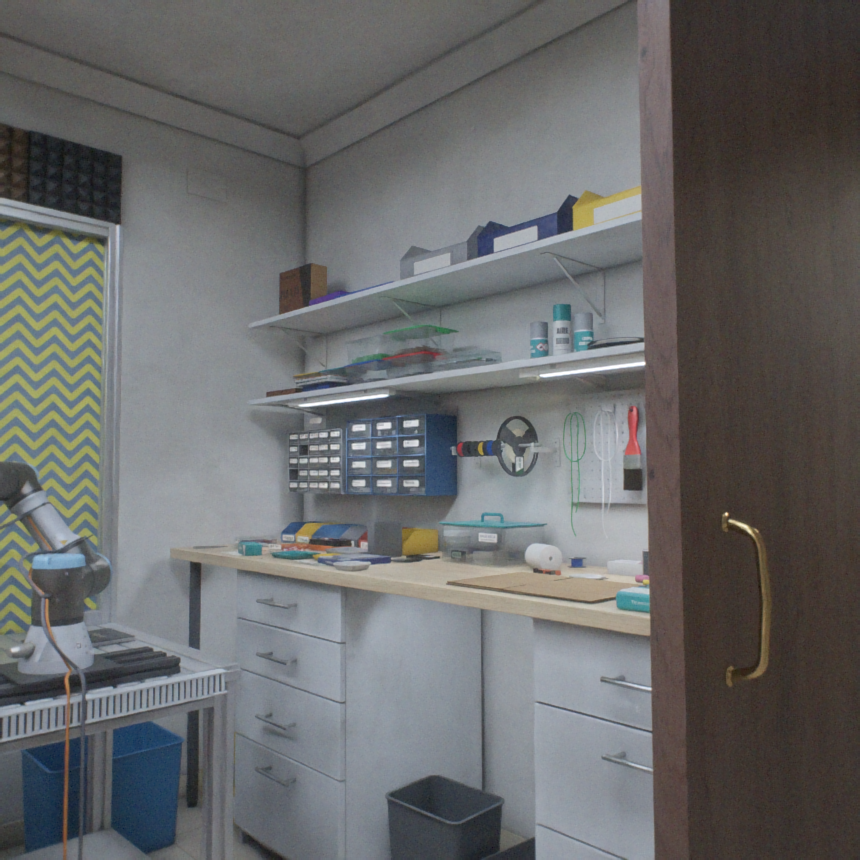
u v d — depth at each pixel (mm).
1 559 1944
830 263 1065
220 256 3031
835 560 1028
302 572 2171
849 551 1064
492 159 2525
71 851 1911
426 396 2713
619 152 2171
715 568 804
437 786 2214
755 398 886
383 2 2300
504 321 2461
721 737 797
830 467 1031
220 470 2989
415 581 1866
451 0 2292
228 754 1617
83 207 2647
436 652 2319
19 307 2000
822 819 961
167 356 2864
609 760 1413
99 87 2705
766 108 943
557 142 2333
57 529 1572
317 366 3204
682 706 753
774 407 920
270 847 2327
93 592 1558
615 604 1518
